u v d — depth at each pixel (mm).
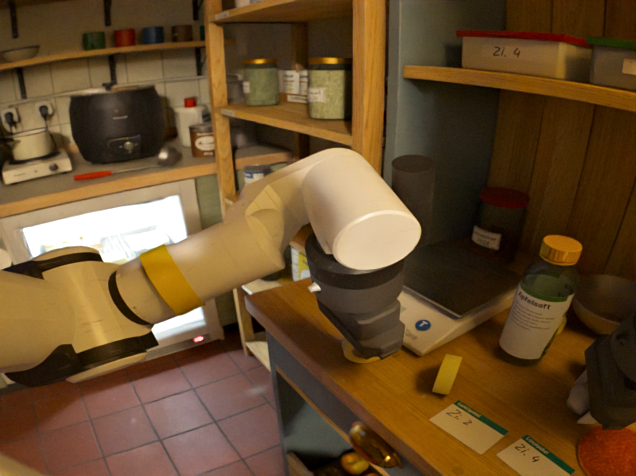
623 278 589
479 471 359
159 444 1235
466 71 499
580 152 632
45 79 1394
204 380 1538
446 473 361
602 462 338
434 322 554
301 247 967
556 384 465
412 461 403
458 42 616
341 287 375
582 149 627
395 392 476
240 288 1488
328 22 1067
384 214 287
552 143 672
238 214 347
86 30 1387
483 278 624
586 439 372
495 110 739
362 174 329
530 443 383
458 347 548
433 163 333
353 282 366
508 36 487
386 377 501
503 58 513
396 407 453
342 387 489
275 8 779
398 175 333
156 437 1262
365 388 484
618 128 558
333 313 470
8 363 230
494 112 740
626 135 551
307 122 826
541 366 499
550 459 359
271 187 366
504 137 753
